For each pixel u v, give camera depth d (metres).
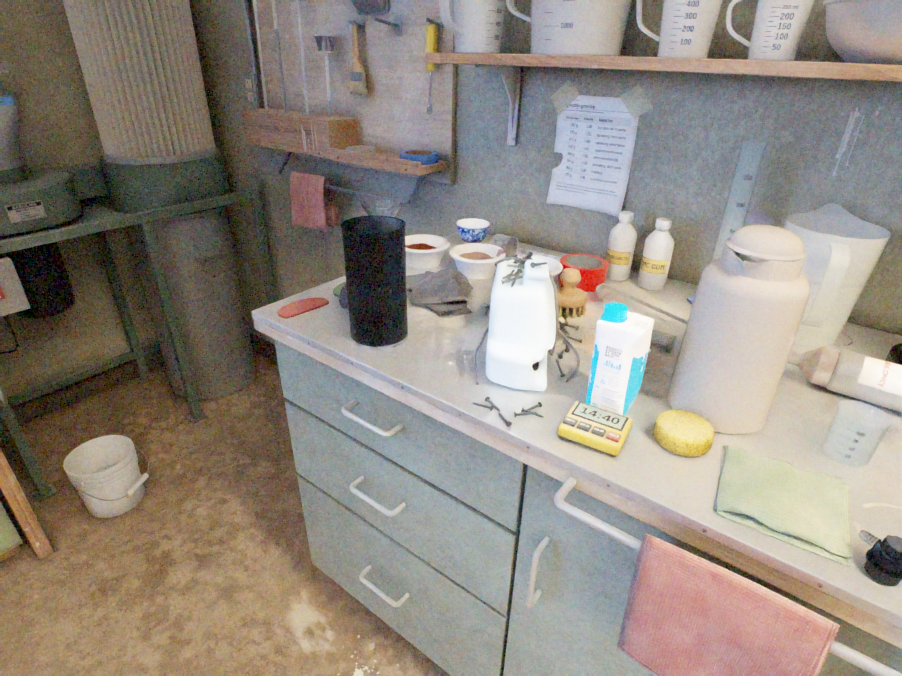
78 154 1.918
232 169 2.105
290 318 0.975
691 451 0.644
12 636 1.299
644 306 1.048
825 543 0.530
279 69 1.610
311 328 0.942
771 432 0.700
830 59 0.877
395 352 0.872
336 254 1.897
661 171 1.113
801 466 0.642
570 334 0.938
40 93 1.775
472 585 0.932
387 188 1.621
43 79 1.769
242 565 1.500
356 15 1.425
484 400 0.755
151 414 2.112
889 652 0.514
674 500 0.590
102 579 1.449
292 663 1.260
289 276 2.139
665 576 0.545
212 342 2.111
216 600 1.402
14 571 1.463
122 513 1.655
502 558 0.847
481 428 0.723
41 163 1.838
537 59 0.956
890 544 0.486
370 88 1.491
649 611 0.569
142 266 1.952
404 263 0.843
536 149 1.270
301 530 1.615
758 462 0.633
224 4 1.765
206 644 1.296
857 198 0.926
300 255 2.037
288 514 1.670
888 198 0.899
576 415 0.690
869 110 0.871
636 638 0.594
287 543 1.571
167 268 1.926
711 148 1.039
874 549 0.505
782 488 0.593
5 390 1.962
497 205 1.398
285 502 1.714
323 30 1.517
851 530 0.555
